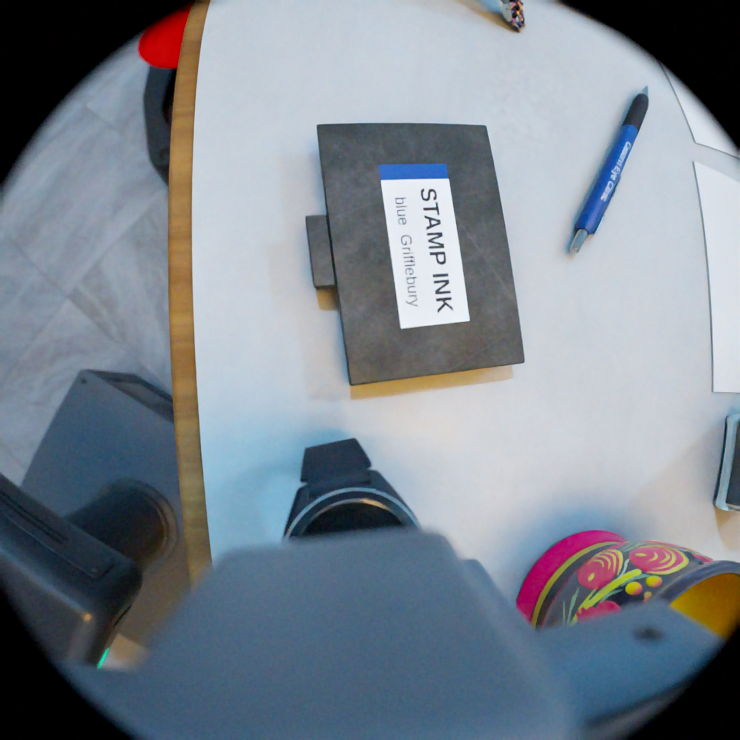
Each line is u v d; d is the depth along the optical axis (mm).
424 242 154
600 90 191
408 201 153
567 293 183
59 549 255
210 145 155
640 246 192
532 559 178
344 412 164
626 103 194
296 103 161
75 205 956
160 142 841
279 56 160
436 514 170
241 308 157
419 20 173
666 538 193
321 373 162
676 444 194
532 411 179
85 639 230
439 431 171
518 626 76
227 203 156
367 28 168
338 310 164
